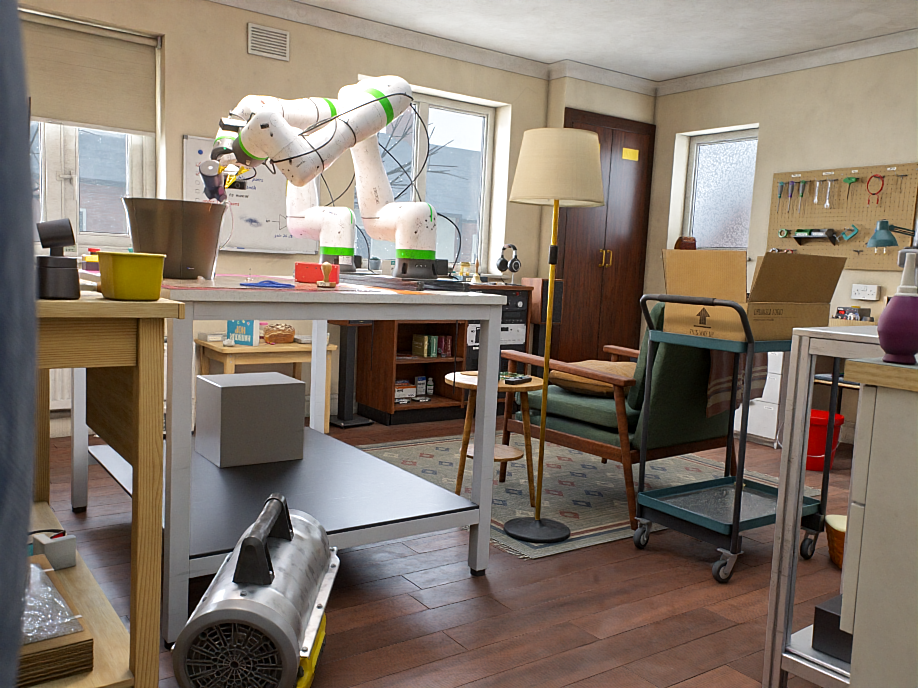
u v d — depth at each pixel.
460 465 3.247
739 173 5.801
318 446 3.220
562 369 3.324
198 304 1.962
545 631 2.220
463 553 2.775
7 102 0.171
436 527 2.458
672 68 5.629
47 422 2.490
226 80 4.461
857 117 4.915
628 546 2.930
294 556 1.783
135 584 1.500
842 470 4.276
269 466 2.886
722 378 3.182
